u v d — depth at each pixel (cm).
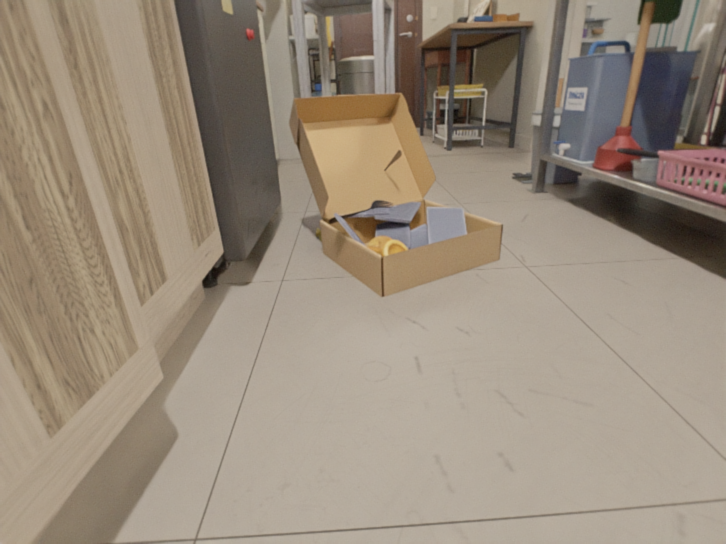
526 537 37.8
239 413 54.7
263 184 107.9
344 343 69.1
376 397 56.4
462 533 38.5
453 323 73.5
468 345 66.9
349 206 109.4
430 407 54.2
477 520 39.6
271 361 65.2
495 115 322.4
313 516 40.7
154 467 47.0
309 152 101.6
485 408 53.6
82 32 41.2
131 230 48.7
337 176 110.8
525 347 65.7
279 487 44.0
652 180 104.8
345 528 39.4
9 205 27.4
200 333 74.0
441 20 427.9
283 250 112.2
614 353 63.1
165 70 60.3
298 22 166.0
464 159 244.0
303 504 42.0
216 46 73.8
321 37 198.1
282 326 75.0
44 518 29.8
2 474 26.7
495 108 321.5
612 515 39.3
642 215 127.8
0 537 26.4
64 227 32.1
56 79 31.4
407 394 56.7
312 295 86.2
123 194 47.4
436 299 82.2
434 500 41.8
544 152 154.1
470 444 48.2
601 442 47.5
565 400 54.2
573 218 127.8
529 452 46.7
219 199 80.7
